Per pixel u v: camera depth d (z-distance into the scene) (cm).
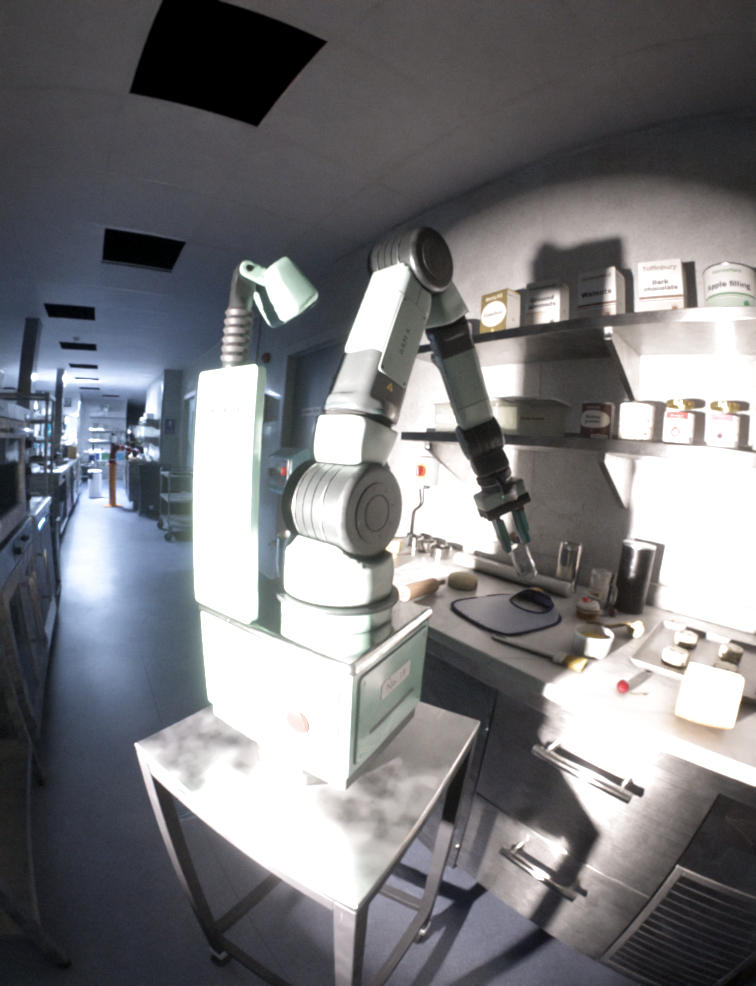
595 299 105.2
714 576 97.3
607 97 83.6
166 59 71.5
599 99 85.8
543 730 71.6
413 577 129.6
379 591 47.9
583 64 72.1
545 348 123.4
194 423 580.9
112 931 58.2
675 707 57.4
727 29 32.9
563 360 134.5
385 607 47.5
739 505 91.5
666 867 47.3
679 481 105.7
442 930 79.0
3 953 30.6
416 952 71.6
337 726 40.8
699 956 35.8
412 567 141.2
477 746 84.8
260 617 48.1
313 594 45.5
